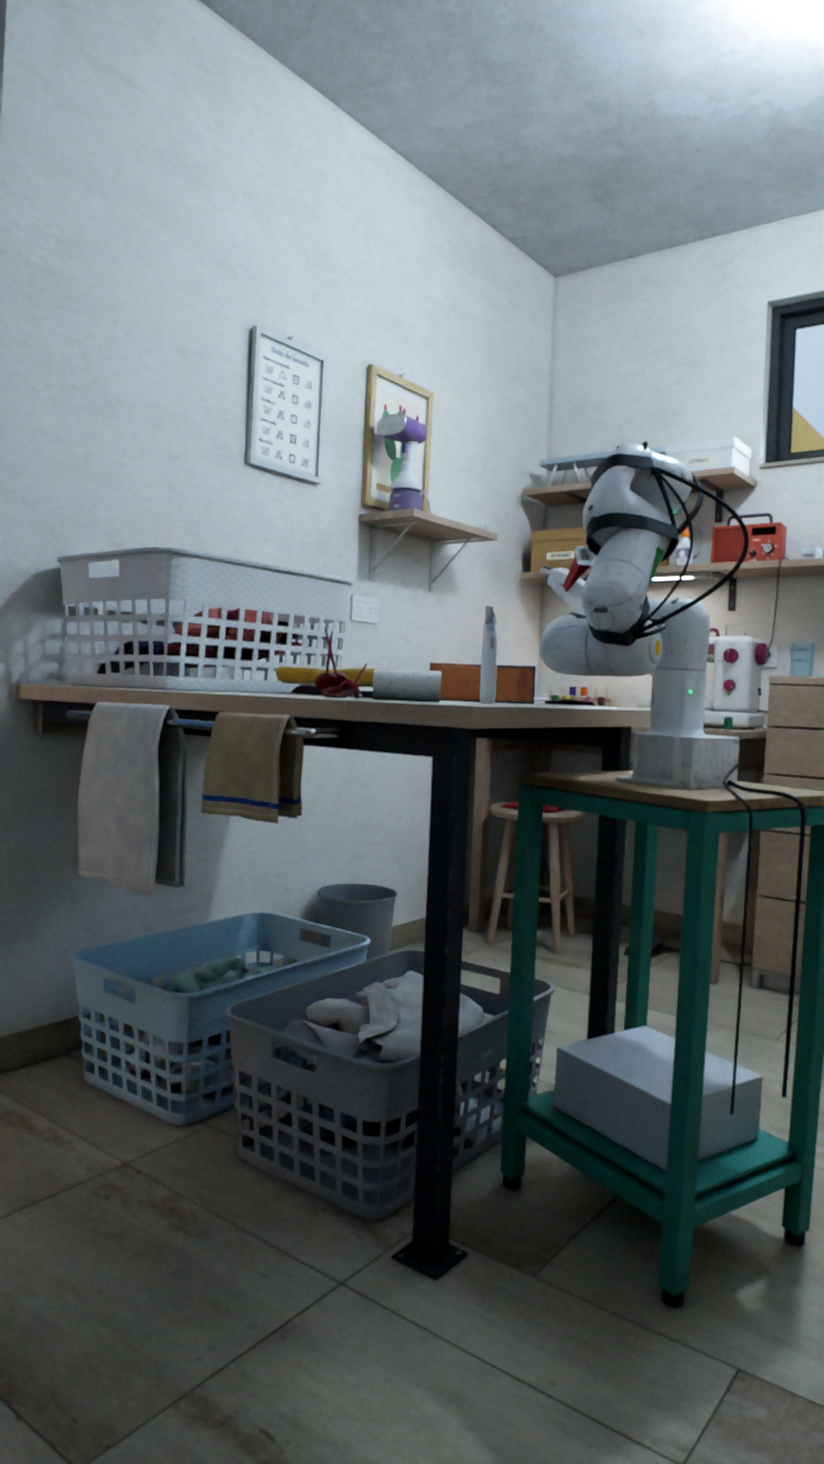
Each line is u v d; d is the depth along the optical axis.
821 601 2.918
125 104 1.960
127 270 1.995
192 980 1.921
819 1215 1.457
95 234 1.927
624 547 1.194
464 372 3.034
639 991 1.638
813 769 2.525
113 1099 1.780
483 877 3.167
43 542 1.882
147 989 1.676
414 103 2.453
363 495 2.657
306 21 2.151
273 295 2.341
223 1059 1.731
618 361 3.322
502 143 2.621
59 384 1.886
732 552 2.952
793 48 2.163
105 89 1.919
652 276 3.237
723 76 2.281
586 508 1.245
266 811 1.324
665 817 1.238
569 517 3.453
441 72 2.320
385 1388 1.058
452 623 3.066
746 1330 1.178
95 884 2.032
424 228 2.818
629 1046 1.497
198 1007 1.663
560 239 3.173
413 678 1.370
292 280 2.390
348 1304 1.206
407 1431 0.995
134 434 2.039
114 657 1.773
